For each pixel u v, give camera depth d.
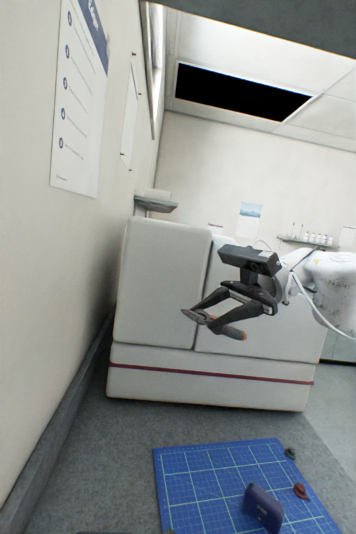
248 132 2.868
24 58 0.220
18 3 0.202
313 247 3.205
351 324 0.412
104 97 0.472
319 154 2.994
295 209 3.089
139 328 0.563
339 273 0.377
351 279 0.372
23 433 0.331
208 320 0.379
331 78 1.792
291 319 0.597
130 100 0.731
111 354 0.572
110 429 0.522
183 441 0.523
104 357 0.777
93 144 0.445
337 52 0.105
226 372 0.606
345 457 1.638
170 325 0.569
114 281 0.946
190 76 2.035
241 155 2.907
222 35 1.568
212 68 1.887
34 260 0.292
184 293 0.558
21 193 0.246
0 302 0.237
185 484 0.434
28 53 0.225
